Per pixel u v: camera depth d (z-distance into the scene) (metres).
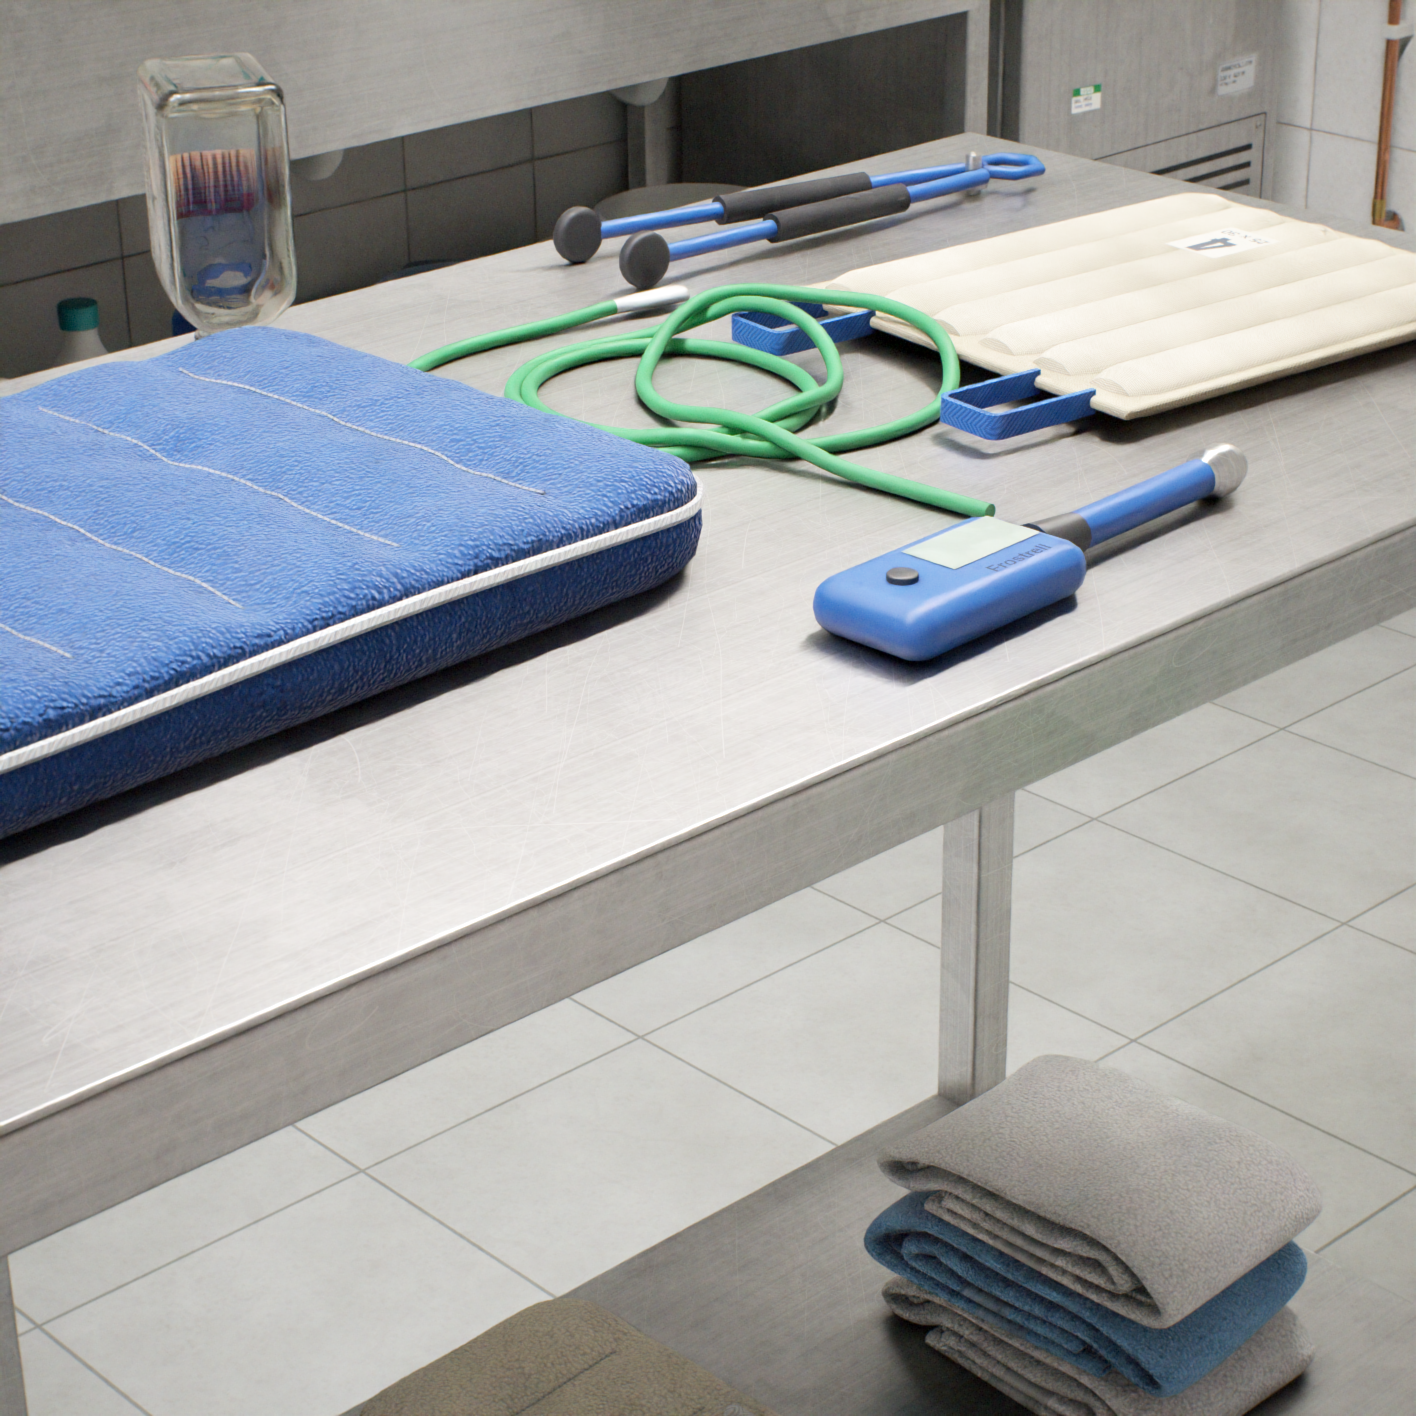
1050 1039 2.633
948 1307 1.884
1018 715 1.166
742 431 1.411
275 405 1.325
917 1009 2.682
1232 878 2.899
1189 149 3.713
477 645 1.184
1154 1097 1.896
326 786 1.091
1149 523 1.317
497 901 1.010
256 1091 0.953
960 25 3.388
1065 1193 1.796
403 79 2.848
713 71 3.842
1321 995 2.696
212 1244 2.368
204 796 1.085
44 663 1.072
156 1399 2.193
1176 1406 1.796
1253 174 3.816
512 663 1.188
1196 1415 1.799
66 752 1.059
